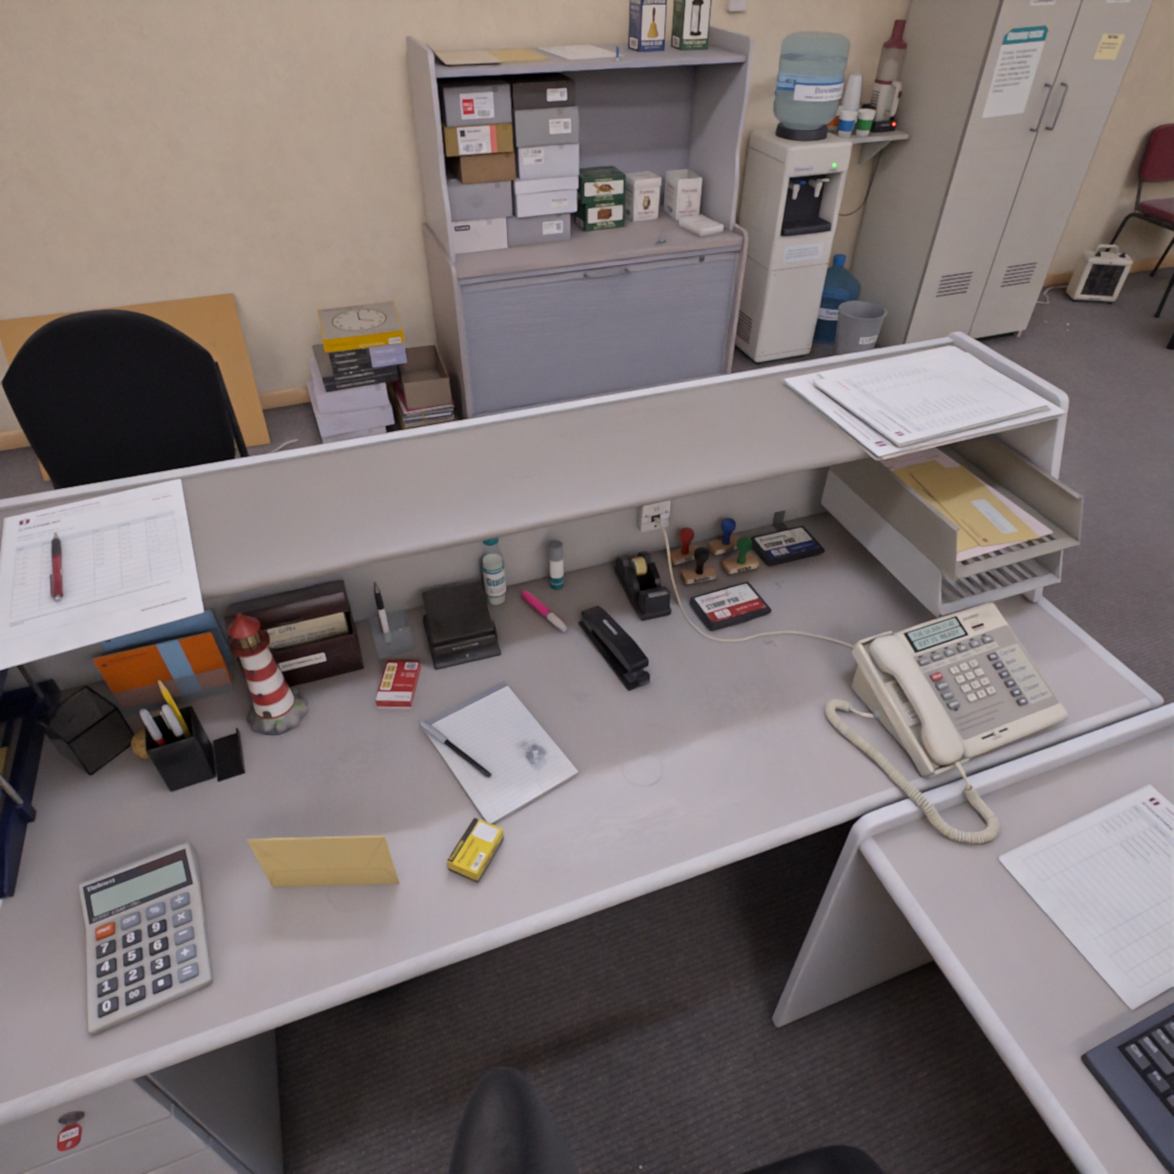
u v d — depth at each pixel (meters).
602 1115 1.444
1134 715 1.243
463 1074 1.492
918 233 3.533
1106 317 4.246
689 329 3.322
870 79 3.453
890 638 1.182
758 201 3.422
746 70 2.818
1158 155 4.153
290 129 2.817
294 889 0.999
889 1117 1.446
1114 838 1.092
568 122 2.788
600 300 3.093
